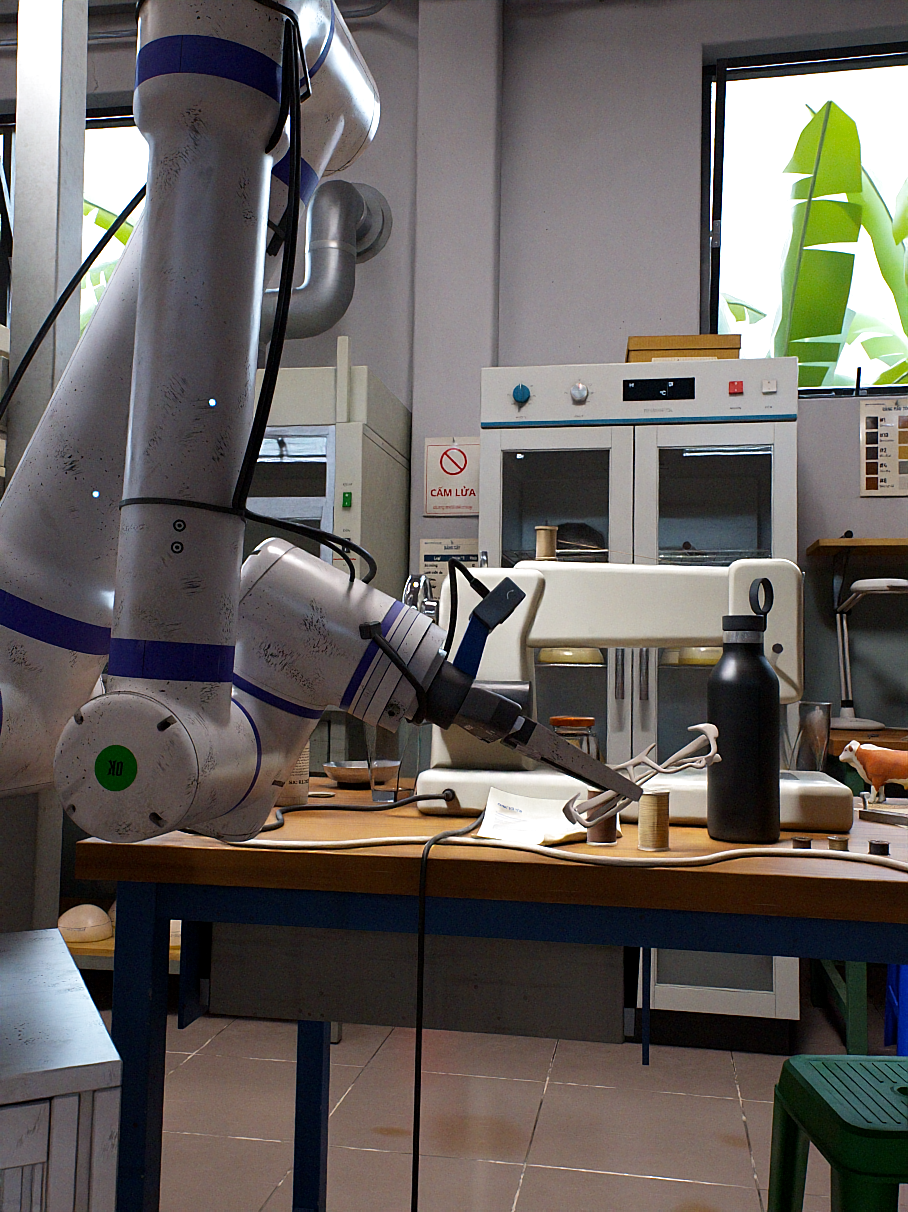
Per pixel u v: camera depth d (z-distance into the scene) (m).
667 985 2.735
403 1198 1.966
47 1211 0.668
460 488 3.346
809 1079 1.355
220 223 0.767
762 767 1.109
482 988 1.073
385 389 3.134
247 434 0.791
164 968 1.087
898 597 3.227
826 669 3.250
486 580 1.316
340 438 2.905
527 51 3.521
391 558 3.214
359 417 2.935
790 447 2.755
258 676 0.862
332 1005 1.098
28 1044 0.715
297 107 0.779
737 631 1.134
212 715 0.767
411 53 3.590
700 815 1.211
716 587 1.274
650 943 0.985
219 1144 2.175
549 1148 2.177
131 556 0.759
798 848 1.065
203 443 0.760
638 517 2.811
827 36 3.379
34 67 1.138
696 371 2.805
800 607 1.256
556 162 3.484
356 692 0.867
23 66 1.141
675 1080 2.549
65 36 1.140
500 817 1.225
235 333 0.774
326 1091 1.624
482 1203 1.953
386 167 3.582
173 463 0.754
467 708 0.863
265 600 0.859
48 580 0.903
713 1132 2.269
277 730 0.869
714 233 3.500
